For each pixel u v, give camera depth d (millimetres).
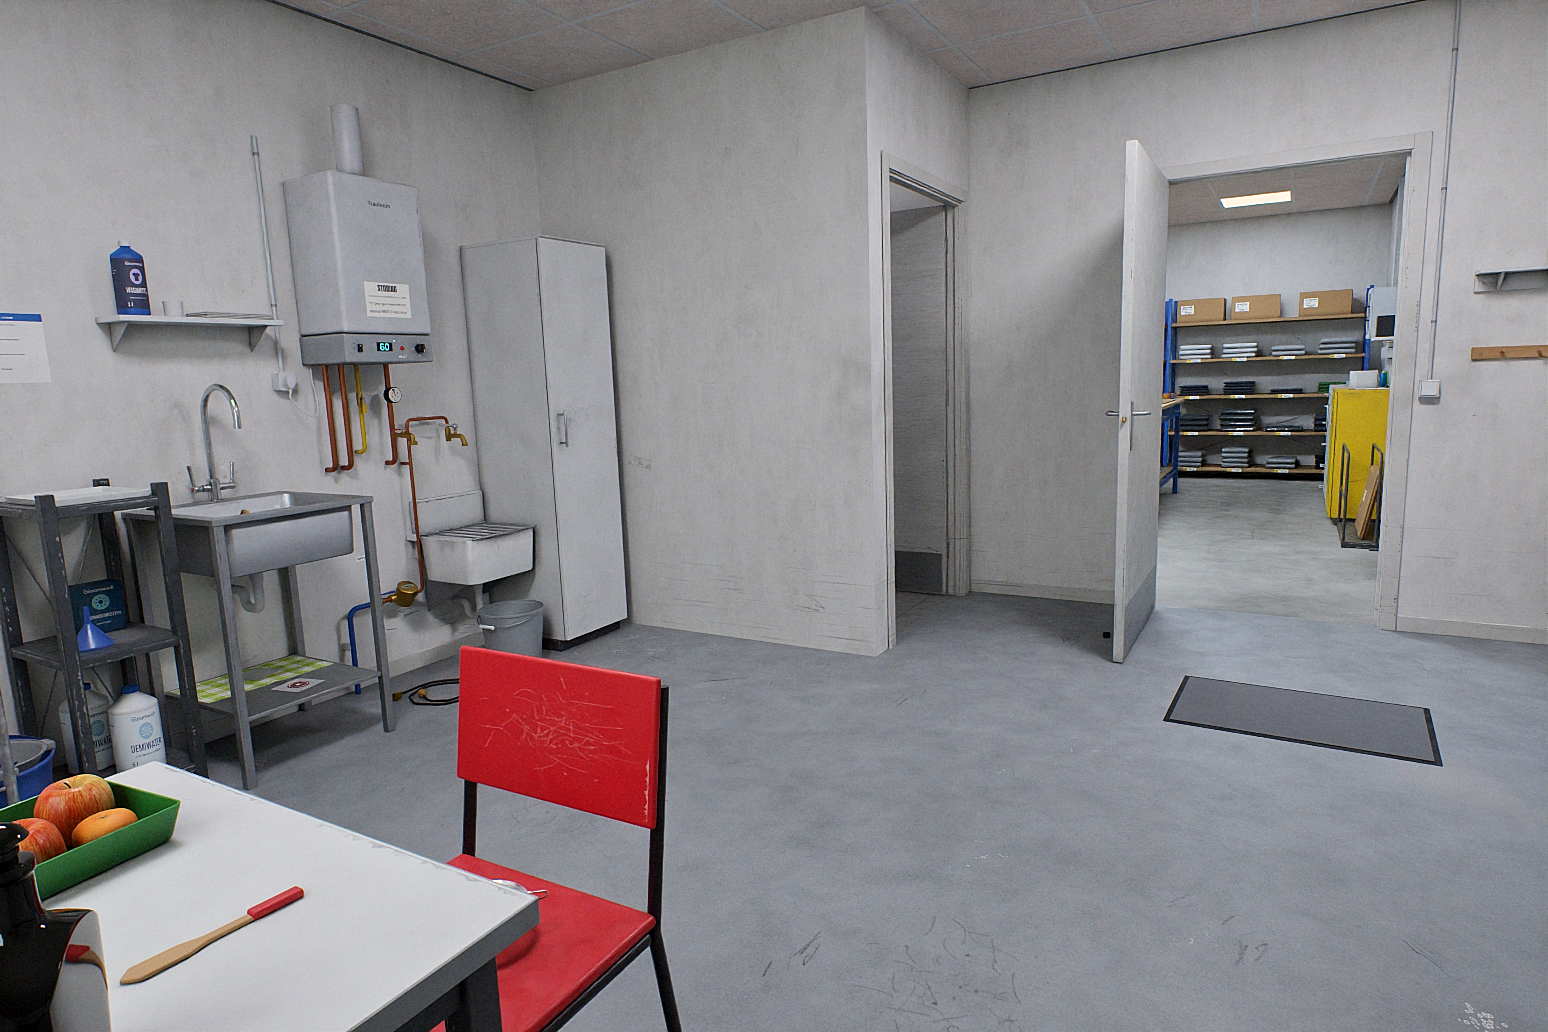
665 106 4122
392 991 769
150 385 3077
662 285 4280
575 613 4238
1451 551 3977
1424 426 3958
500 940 861
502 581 4272
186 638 2821
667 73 4090
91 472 2939
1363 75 3879
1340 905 2079
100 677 2970
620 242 4366
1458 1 3672
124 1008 760
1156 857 2307
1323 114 3971
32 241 2773
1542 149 3626
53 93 2801
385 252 3499
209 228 3218
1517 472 3820
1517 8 3600
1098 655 3914
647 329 4363
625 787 1363
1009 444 4894
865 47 3610
